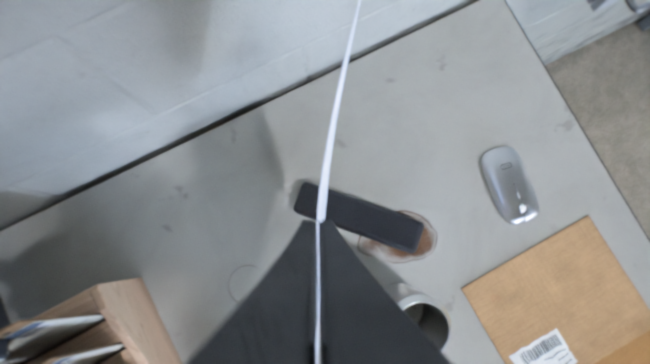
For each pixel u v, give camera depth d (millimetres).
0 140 438
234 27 446
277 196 628
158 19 381
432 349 82
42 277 614
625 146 1569
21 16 312
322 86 650
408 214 623
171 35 410
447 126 640
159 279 613
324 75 683
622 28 1631
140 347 515
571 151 633
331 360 80
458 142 636
